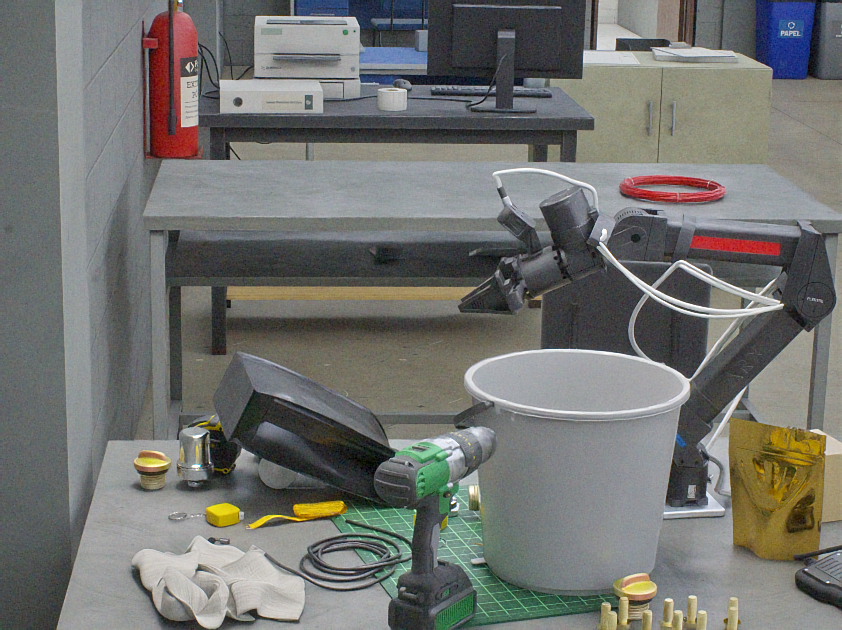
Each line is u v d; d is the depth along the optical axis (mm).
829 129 11713
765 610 2176
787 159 10529
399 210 4504
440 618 2065
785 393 5976
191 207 4488
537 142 6194
